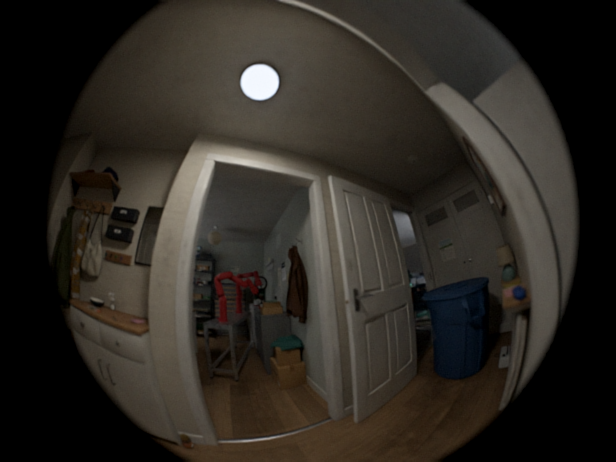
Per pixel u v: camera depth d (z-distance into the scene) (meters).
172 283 0.603
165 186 0.948
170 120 0.807
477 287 0.744
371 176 1.845
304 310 1.391
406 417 0.429
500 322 0.751
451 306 0.853
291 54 0.623
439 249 1.782
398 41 0.354
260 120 1.057
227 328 1.337
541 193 0.151
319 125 1.165
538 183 0.159
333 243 1.197
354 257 1.064
